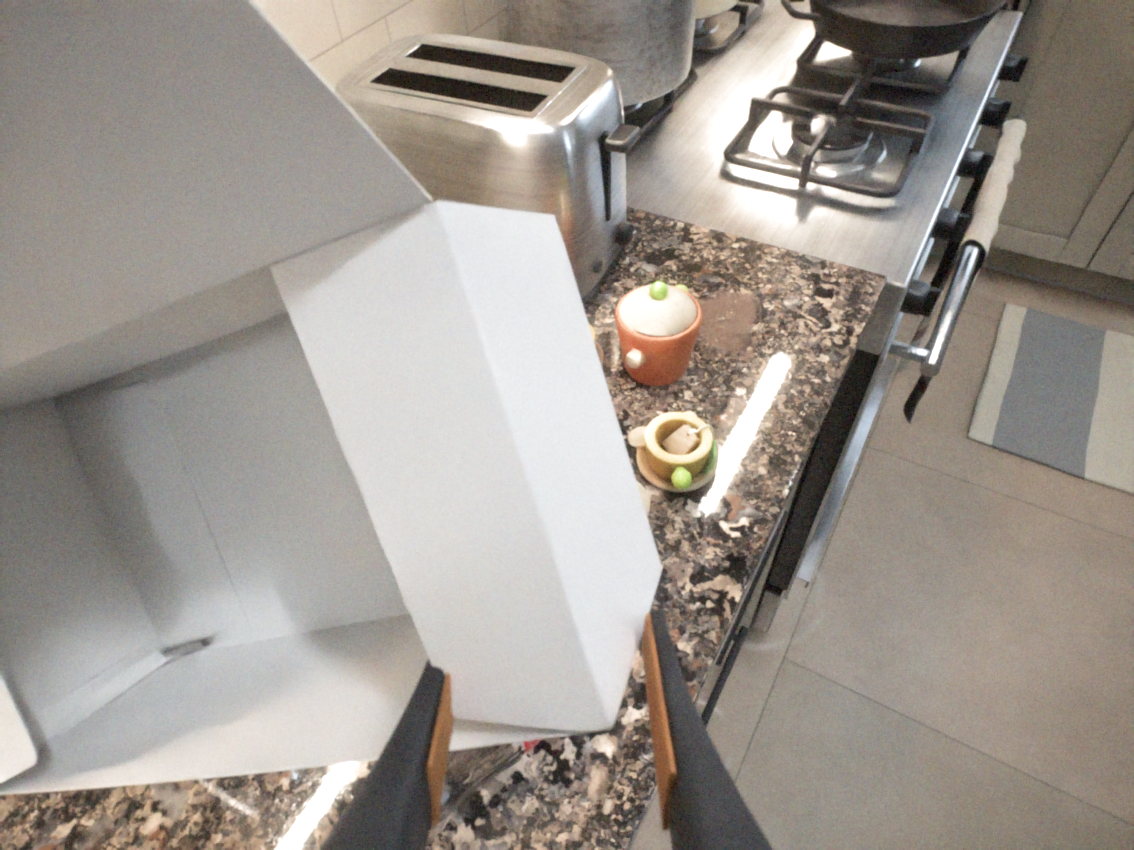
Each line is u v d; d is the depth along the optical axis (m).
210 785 0.453
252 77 0.098
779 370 0.653
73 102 0.099
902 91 0.994
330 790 0.447
